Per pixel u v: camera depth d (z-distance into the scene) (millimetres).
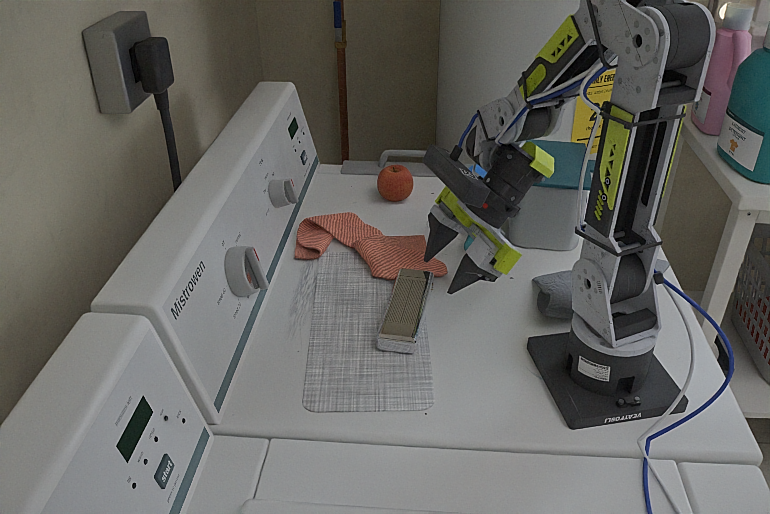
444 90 1382
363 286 932
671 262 1950
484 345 827
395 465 670
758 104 1220
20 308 741
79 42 839
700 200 1831
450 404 742
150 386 599
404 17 1626
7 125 703
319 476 659
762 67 1209
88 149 876
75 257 855
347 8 1624
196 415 671
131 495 545
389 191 1123
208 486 648
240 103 1549
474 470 664
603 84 1241
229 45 1448
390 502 633
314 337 838
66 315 839
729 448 683
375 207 1132
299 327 859
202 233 752
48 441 485
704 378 773
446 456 680
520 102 755
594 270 690
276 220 991
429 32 1641
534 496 637
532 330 852
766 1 1513
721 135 1344
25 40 726
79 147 853
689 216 1862
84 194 871
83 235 873
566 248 1004
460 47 1282
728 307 1902
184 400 653
